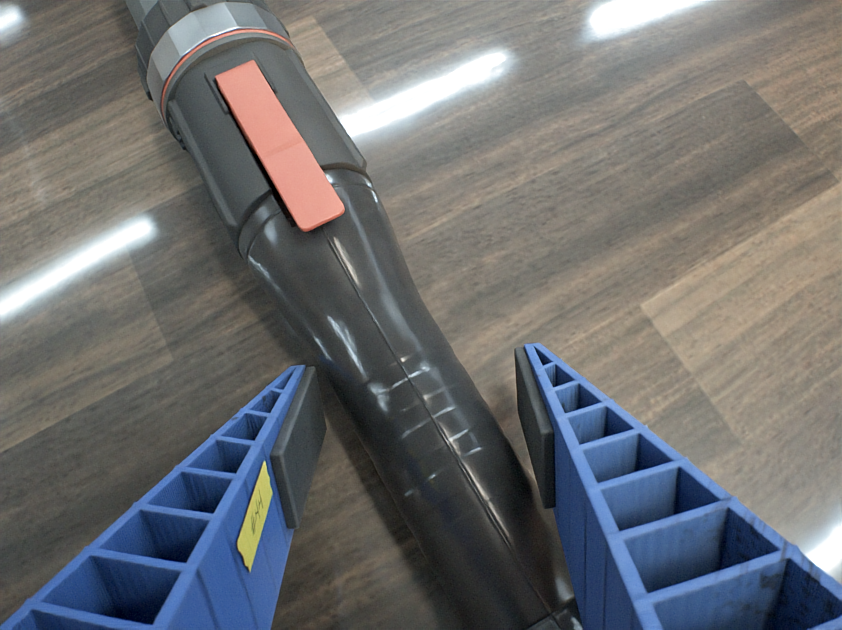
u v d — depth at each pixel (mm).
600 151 164
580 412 91
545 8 186
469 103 170
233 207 122
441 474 102
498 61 177
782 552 56
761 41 183
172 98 135
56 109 170
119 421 135
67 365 140
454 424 105
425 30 181
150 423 135
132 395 138
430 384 108
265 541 88
